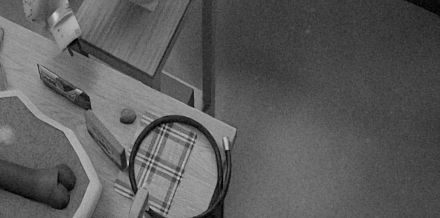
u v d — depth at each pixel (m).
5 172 2.014
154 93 2.304
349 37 3.389
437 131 3.202
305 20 3.425
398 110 3.242
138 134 2.248
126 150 2.229
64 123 2.265
